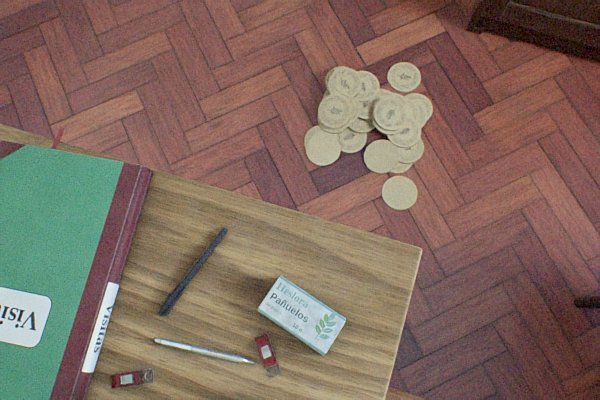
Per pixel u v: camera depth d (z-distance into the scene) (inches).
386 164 60.97
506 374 54.69
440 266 58.09
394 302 28.51
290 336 28.20
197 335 28.38
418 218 59.71
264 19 67.83
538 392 54.10
